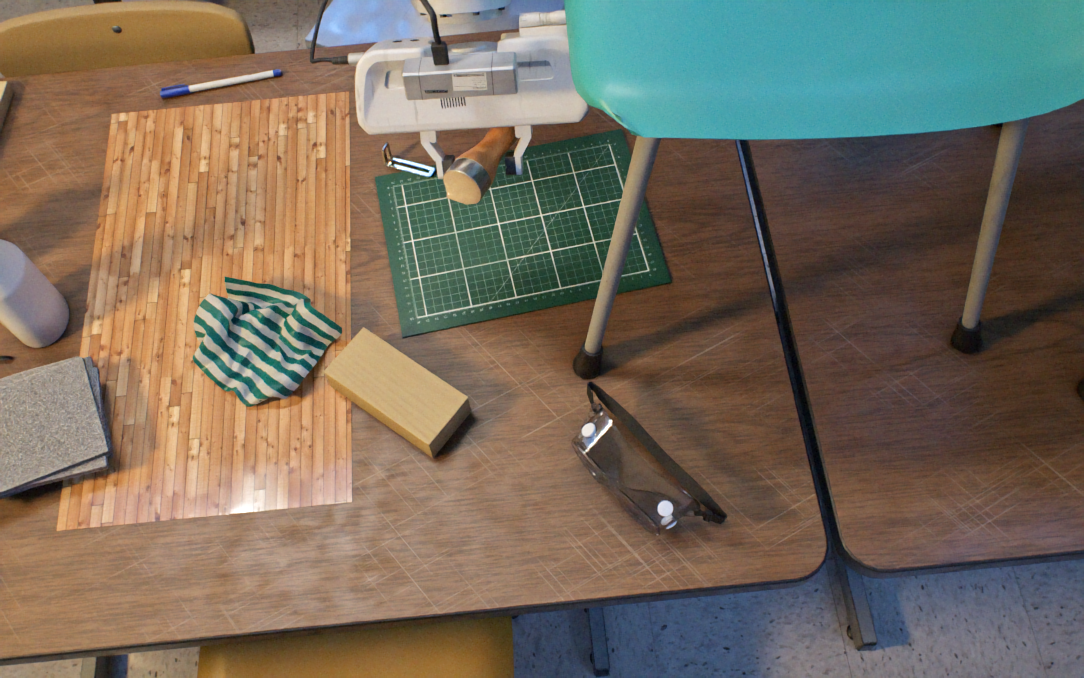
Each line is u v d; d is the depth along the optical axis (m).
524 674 1.647
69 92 1.287
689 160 1.200
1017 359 1.064
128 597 0.984
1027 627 1.650
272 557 0.997
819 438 1.032
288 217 1.184
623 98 0.724
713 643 1.658
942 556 0.971
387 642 1.286
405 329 1.107
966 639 1.645
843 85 0.726
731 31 0.754
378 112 0.876
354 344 1.059
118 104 1.275
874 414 1.042
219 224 1.183
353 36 1.505
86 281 1.154
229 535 1.009
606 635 1.670
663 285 1.122
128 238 1.179
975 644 1.641
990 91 0.725
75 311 1.137
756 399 1.055
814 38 0.751
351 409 1.067
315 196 1.196
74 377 1.053
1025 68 0.729
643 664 1.647
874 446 1.026
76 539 1.013
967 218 1.147
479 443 1.044
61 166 1.233
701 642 1.659
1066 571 1.689
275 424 1.062
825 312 1.099
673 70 0.729
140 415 1.073
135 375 1.095
